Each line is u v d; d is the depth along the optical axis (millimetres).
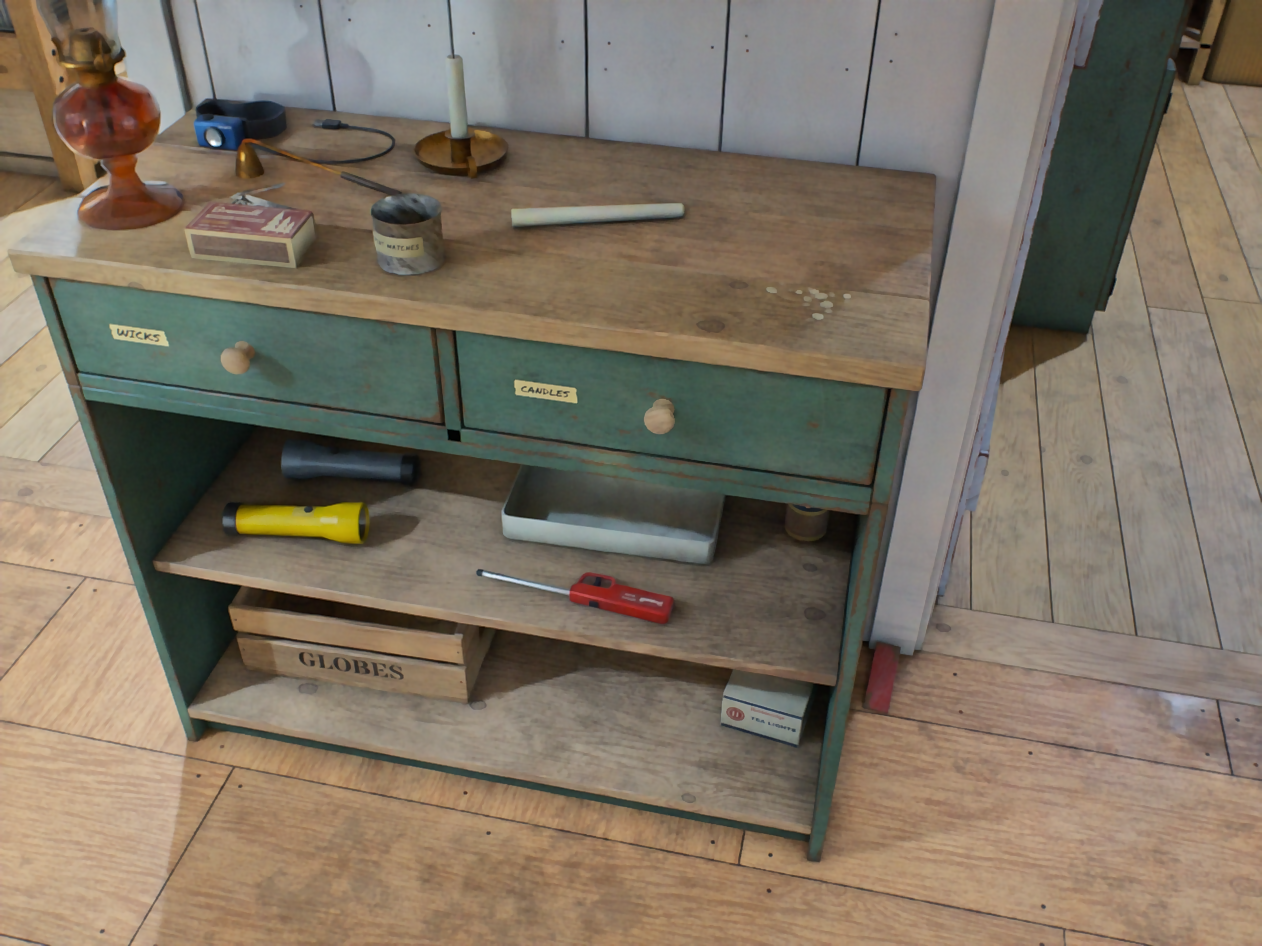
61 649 2012
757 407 1259
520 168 1513
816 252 1354
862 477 1286
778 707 1748
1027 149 1470
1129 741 1899
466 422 1355
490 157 1529
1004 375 2702
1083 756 1875
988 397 1862
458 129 1494
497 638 1940
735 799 1706
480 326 1257
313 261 1319
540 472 1819
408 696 1843
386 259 1294
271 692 1844
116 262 1310
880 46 1448
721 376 1245
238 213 1326
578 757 1758
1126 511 2339
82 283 1349
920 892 1685
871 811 1789
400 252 1280
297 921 1634
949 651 2043
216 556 1667
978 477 1991
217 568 1649
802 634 1570
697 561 1663
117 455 1545
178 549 1677
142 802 1779
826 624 1585
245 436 1873
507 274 1304
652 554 1670
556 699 1843
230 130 1519
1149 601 2145
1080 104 2526
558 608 1600
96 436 1497
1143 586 2175
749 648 1550
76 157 3268
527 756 1758
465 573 1649
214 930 1622
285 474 1778
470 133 1511
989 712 1941
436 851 1723
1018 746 1888
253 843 1728
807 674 1523
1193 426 2562
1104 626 2096
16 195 3311
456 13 1533
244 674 1872
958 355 1663
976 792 1819
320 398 1380
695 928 1636
